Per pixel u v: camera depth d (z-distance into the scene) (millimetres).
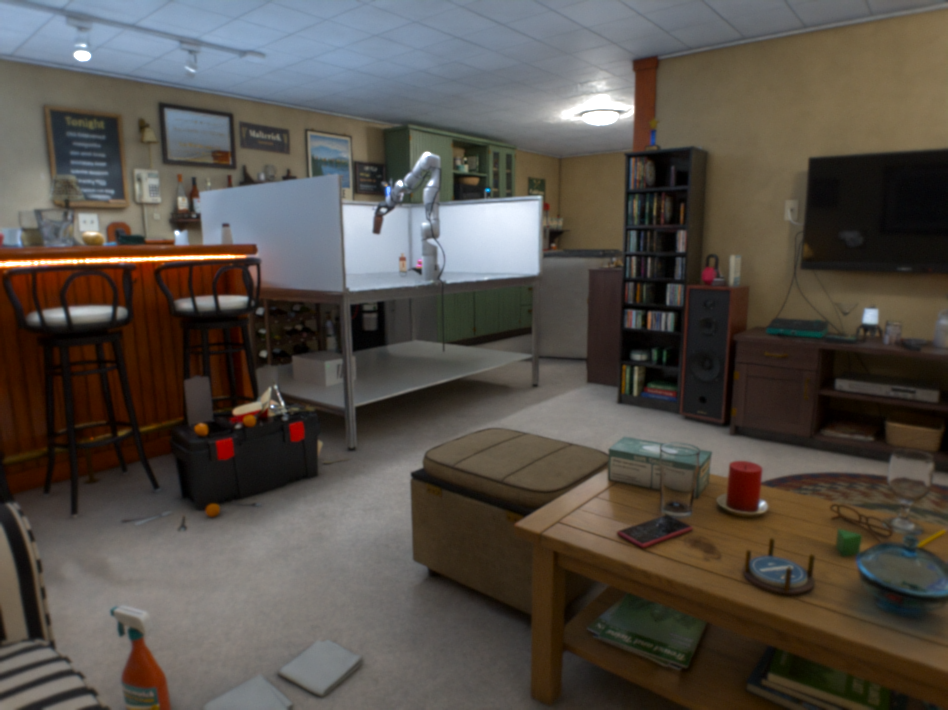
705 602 1046
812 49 3168
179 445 2403
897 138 2989
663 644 1346
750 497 1318
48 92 3619
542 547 1302
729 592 1035
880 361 3189
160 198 4193
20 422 2546
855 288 3215
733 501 1337
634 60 3779
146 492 2574
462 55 3691
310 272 3044
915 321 3059
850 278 3224
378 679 1454
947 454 2710
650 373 4039
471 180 6339
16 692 770
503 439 1962
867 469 2762
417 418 3671
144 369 2931
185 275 3036
